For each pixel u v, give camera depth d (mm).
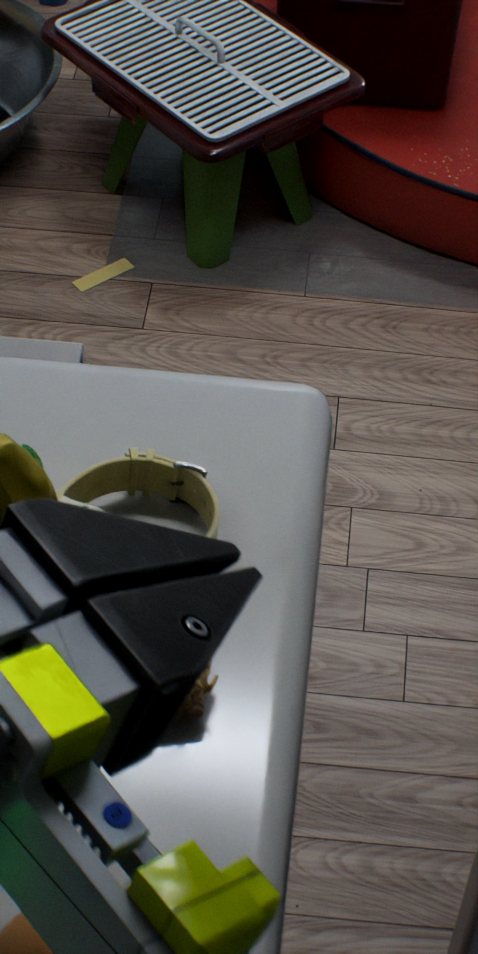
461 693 1868
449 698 1863
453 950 1264
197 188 2262
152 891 330
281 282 2302
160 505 782
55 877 344
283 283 2301
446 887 1709
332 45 2484
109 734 374
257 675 721
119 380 834
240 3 2376
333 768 1801
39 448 803
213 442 808
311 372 2191
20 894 356
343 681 1876
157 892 330
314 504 790
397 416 2143
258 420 818
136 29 2327
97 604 373
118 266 2316
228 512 780
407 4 2417
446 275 2321
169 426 814
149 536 406
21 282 2293
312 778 1793
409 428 2130
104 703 360
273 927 649
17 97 2523
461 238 2301
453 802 1776
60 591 377
